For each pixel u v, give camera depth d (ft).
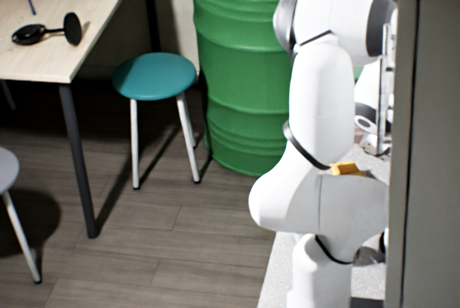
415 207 3.338
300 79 5.388
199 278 11.262
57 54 10.781
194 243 11.759
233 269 11.349
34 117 14.210
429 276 3.510
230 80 12.031
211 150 13.155
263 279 11.184
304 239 6.063
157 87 11.888
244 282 11.163
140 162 13.158
